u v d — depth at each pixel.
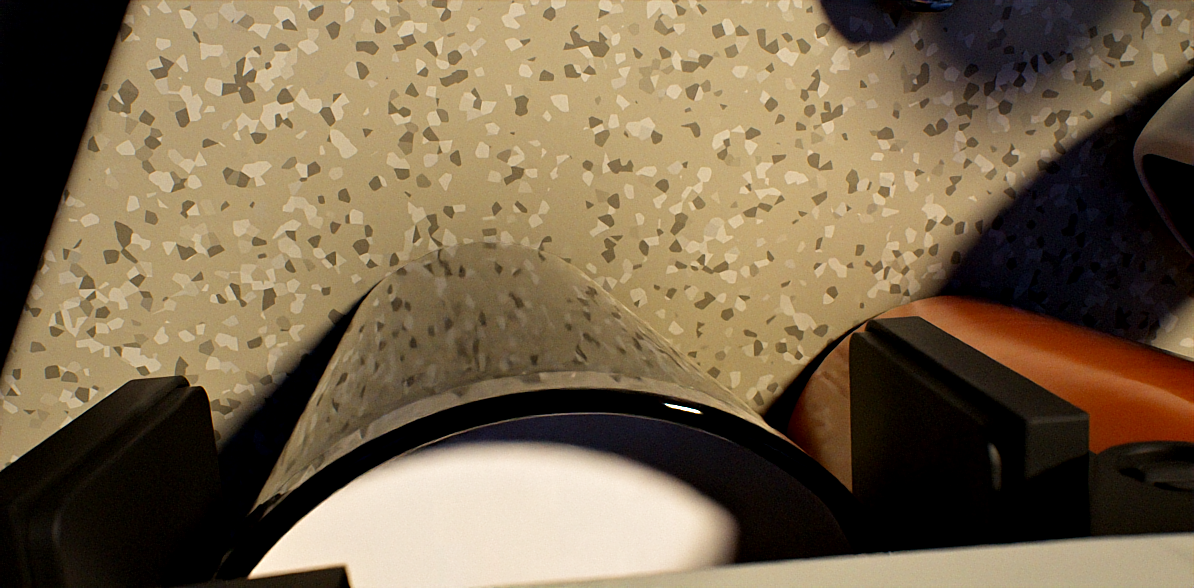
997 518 0.082
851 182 0.195
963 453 0.086
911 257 0.201
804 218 0.195
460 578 0.101
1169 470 0.075
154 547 0.097
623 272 0.193
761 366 0.202
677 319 0.197
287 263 0.183
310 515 0.096
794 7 0.184
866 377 0.112
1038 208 0.202
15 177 1.023
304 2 0.171
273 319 0.185
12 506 0.077
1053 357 0.153
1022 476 0.080
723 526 0.104
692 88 0.185
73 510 0.082
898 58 0.190
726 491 0.103
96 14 0.995
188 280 0.181
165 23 0.169
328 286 0.185
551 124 0.183
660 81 0.184
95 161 0.173
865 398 0.113
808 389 0.198
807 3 0.184
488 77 0.179
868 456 0.113
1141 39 0.196
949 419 0.089
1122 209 0.205
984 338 0.169
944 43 0.190
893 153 0.195
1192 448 0.078
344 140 0.179
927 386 0.094
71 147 1.024
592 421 0.098
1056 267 0.206
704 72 0.185
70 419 0.184
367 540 0.098
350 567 0.098
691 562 0.104
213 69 0.172
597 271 0.192
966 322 0.179
